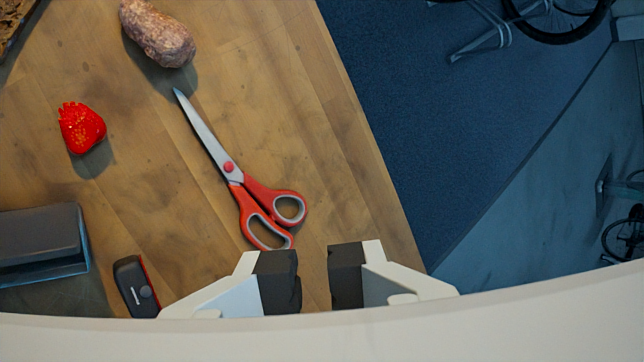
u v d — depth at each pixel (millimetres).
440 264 1836
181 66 320
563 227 2743
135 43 311
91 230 307
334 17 1347
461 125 1815
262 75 384
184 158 350
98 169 306
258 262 93
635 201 4425
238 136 378
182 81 340
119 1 297
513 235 2241
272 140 399
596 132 3048
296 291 99
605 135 3234
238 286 81
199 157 358
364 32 1429
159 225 342
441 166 1756
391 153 1567
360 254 91
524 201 2278
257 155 391
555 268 2751
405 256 530
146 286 301
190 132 350
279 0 384
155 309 309
